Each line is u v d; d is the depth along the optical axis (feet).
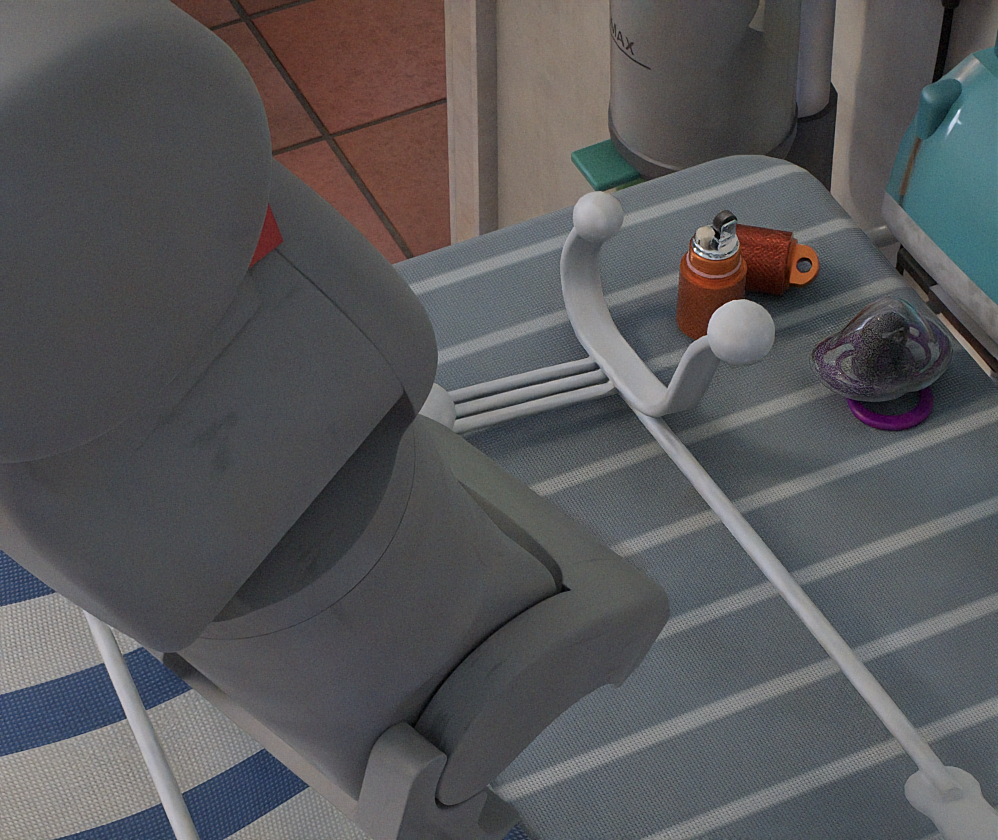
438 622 1.579
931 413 2.631
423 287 2.786
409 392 1.324
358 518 1.394
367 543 1.406
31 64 0.983
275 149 7.366
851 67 4.069
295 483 1.280
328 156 7.332
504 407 2.662
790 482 2.577
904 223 2.776
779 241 2.706
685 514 2.555
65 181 1.009
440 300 2.771
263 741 1.810
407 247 7.075
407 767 1.649
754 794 2.330
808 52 3.701
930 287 2.767
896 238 2.820
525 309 2.757
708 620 2.465
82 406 1.104
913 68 3.880
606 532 2.544
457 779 1.719
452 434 1.945
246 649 1.464
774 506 2.557
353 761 1.680
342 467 1.405
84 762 2.384
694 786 2.339
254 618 1.407
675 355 2.701
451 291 2.780
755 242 2.708
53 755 2.390
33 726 2.412
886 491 2.563
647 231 2.830
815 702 2.395
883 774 2.338
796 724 2.379
